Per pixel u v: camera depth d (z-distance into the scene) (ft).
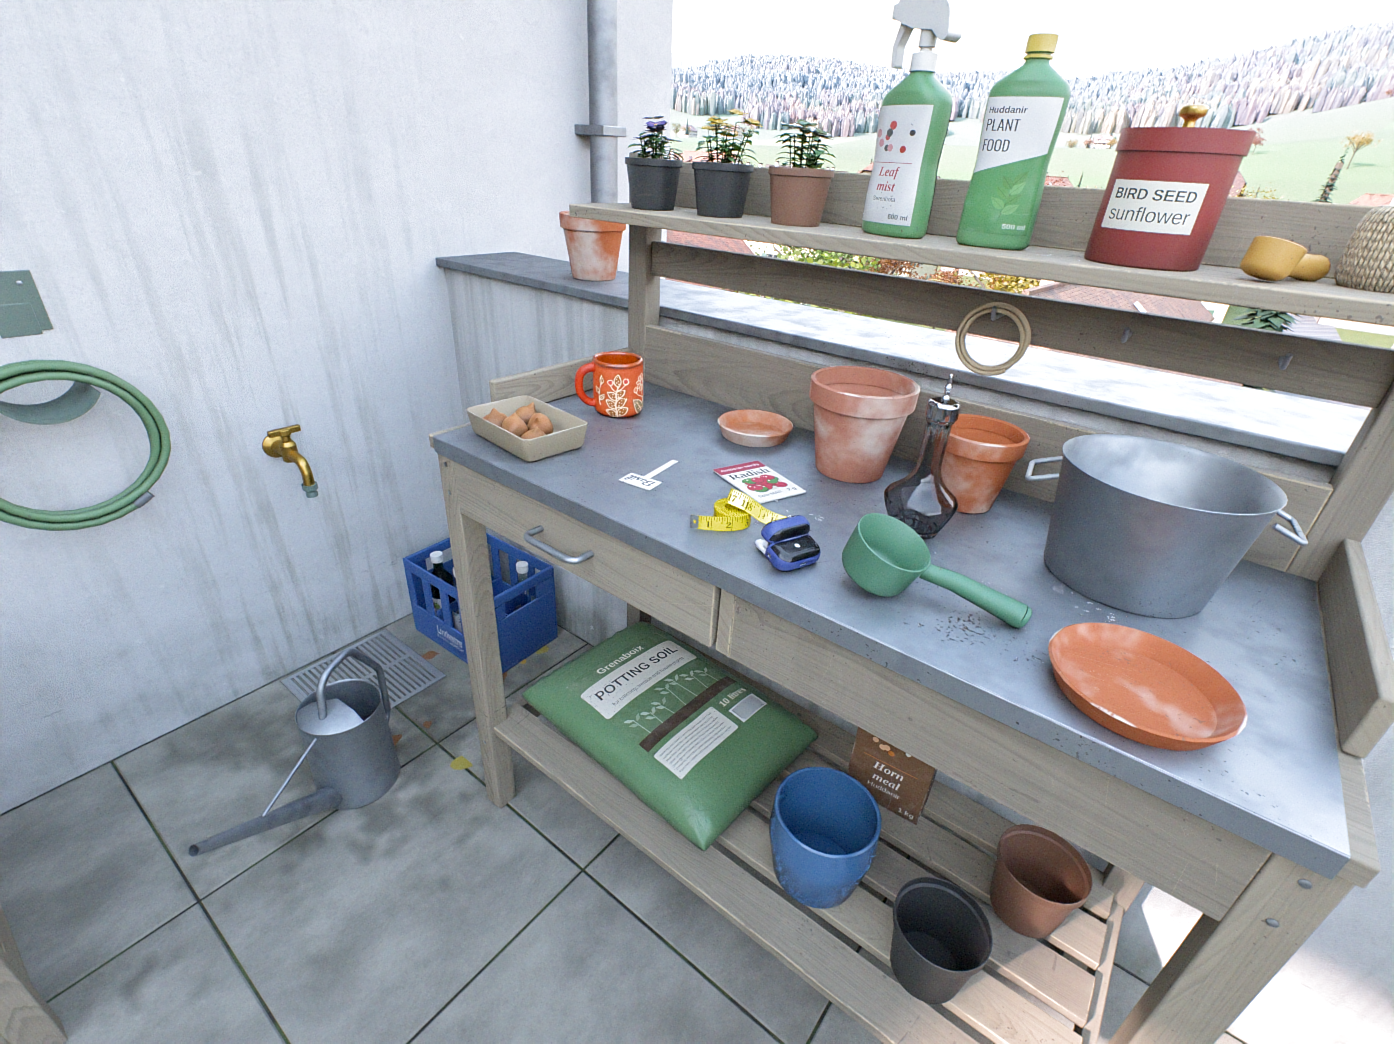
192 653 5.067
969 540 2.671
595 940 3.934
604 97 5.940
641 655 4.497
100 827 4.399
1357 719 1.735
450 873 4.249
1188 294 2.100
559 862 4.354
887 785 3.851
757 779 3.791
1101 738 1.755
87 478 4.206
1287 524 2.529
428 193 5.309
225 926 3.892
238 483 4.919
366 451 5.631
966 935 3.113
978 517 2.856
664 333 4.087
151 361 4.263
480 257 5.664
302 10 4.269
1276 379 2.437
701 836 3.497
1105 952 3.322
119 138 3.800
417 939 3.886
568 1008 3.614
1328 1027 3.341
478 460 3.138
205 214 4.228
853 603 2.240
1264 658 2.095
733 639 2.553
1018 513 2.910
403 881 4.186
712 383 3.995
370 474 5.732
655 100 6.840
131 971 3.659
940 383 3.395
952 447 2.746
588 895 4.169
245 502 5.002
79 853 4.235
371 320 5.291
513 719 4.392
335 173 4.735
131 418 4.281
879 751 3.787
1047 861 3.462
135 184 3.919
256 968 3.705
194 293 4.321
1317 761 1.724
